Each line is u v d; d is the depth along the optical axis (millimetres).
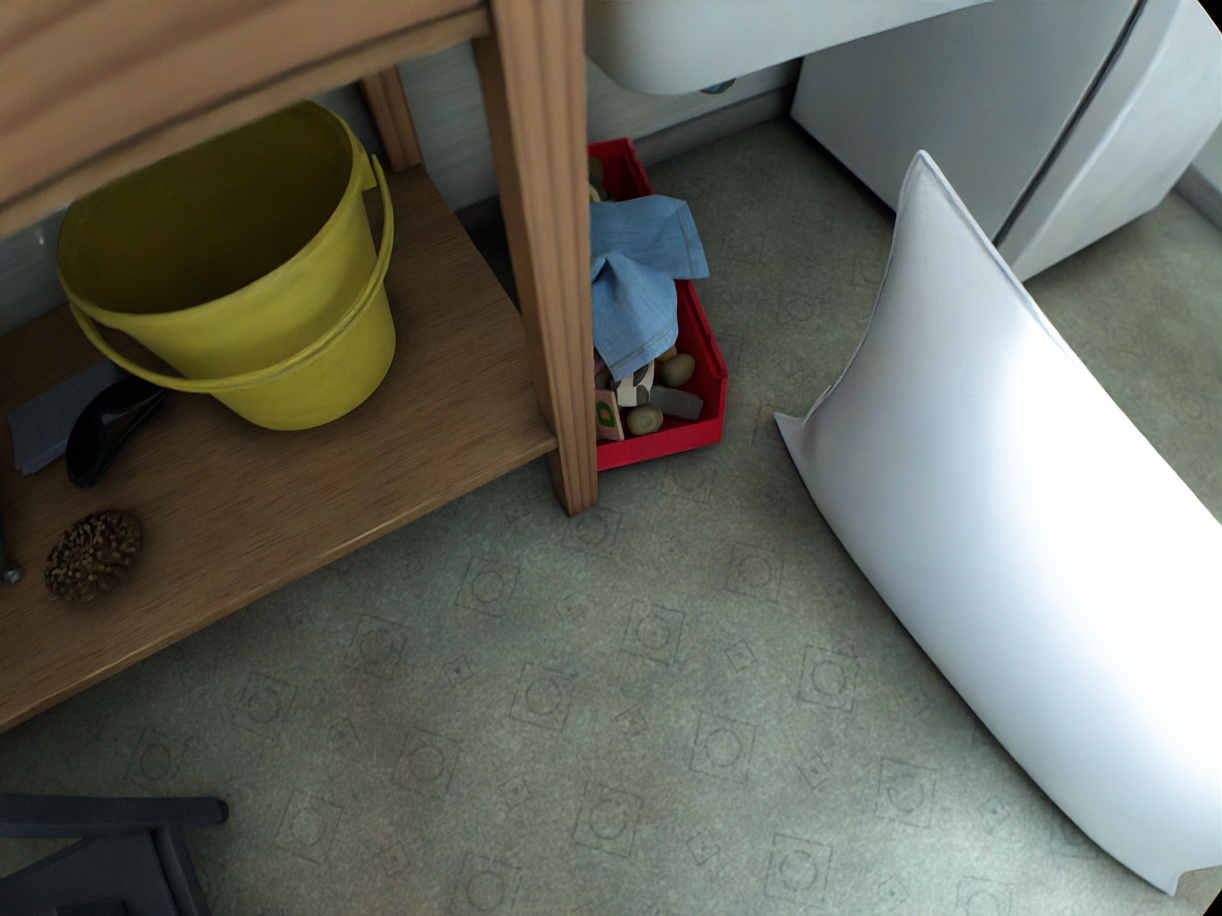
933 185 496
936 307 520
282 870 679
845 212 1095
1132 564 454
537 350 543
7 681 556
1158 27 554
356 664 781
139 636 577
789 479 878
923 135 919
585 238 434
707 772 722
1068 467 476
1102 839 620
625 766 727
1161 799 490
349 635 797
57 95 214
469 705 759
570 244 432
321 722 751
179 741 740
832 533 843
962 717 738
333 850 689
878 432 634
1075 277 1031
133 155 254
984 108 807
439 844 693
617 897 667
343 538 618
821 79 1042
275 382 571
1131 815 538
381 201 816
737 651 780
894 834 686
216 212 638
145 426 677
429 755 735
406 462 652
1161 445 890
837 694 755
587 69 931
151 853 556
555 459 731
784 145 1173
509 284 1036
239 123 269
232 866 680
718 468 887
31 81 204
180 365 534
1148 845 547
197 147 583
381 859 686
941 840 680
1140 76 605
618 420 826
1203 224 1097
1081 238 941
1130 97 629
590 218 904
